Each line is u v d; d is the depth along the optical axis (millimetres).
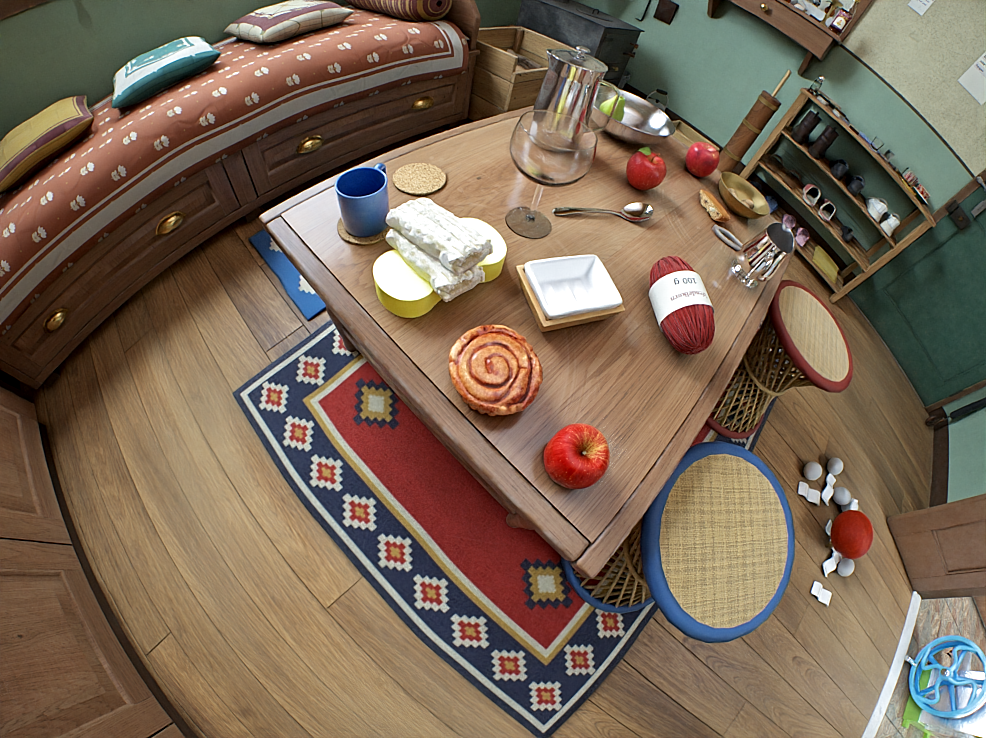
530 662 673
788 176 1331
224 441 732
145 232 673
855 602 853
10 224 334
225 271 895
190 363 778
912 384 1412
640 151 583
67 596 368
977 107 482
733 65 1216
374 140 1082
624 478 418
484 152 609
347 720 560
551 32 1259
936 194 837
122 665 387
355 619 655
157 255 752
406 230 406
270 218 470
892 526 977
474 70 1131
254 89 637
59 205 409
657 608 759
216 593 602
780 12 780
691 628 404
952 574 718
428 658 651
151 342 770
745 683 712
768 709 682
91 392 672
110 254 616
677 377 489
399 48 826
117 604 509
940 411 1302
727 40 1134
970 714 428
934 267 1024
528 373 393
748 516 486
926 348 1253
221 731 469
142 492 633
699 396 484
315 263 452
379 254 475
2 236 324
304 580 663
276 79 661
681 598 421
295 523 704
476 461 395
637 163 595
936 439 1288
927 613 880
